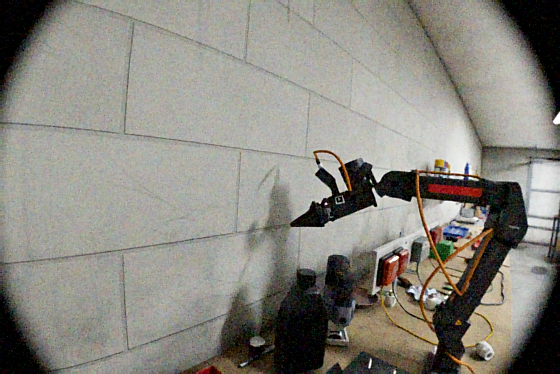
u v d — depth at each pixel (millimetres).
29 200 325
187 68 481
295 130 729
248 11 568
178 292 514
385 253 795
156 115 450
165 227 483
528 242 5596
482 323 754
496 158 6125
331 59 825
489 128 4198
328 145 858
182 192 502
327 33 797
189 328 539
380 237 1284
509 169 5916
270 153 666
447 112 2301
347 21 879
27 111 310
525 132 4047
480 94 2651
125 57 399
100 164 393
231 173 582
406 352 632
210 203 550
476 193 491
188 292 531
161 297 488
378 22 1067
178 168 491
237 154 589
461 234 2180
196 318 551
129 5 389
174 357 517
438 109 2004
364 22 973
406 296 968
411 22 1398
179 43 463
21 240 319
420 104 1603
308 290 538
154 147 454
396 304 902
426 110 1723
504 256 470
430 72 1756
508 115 3249
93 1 348
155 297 479
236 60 561
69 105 351
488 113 3321
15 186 309
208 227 553
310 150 789
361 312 842
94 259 397
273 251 711
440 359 529
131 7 392
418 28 1504
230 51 547
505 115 3275
